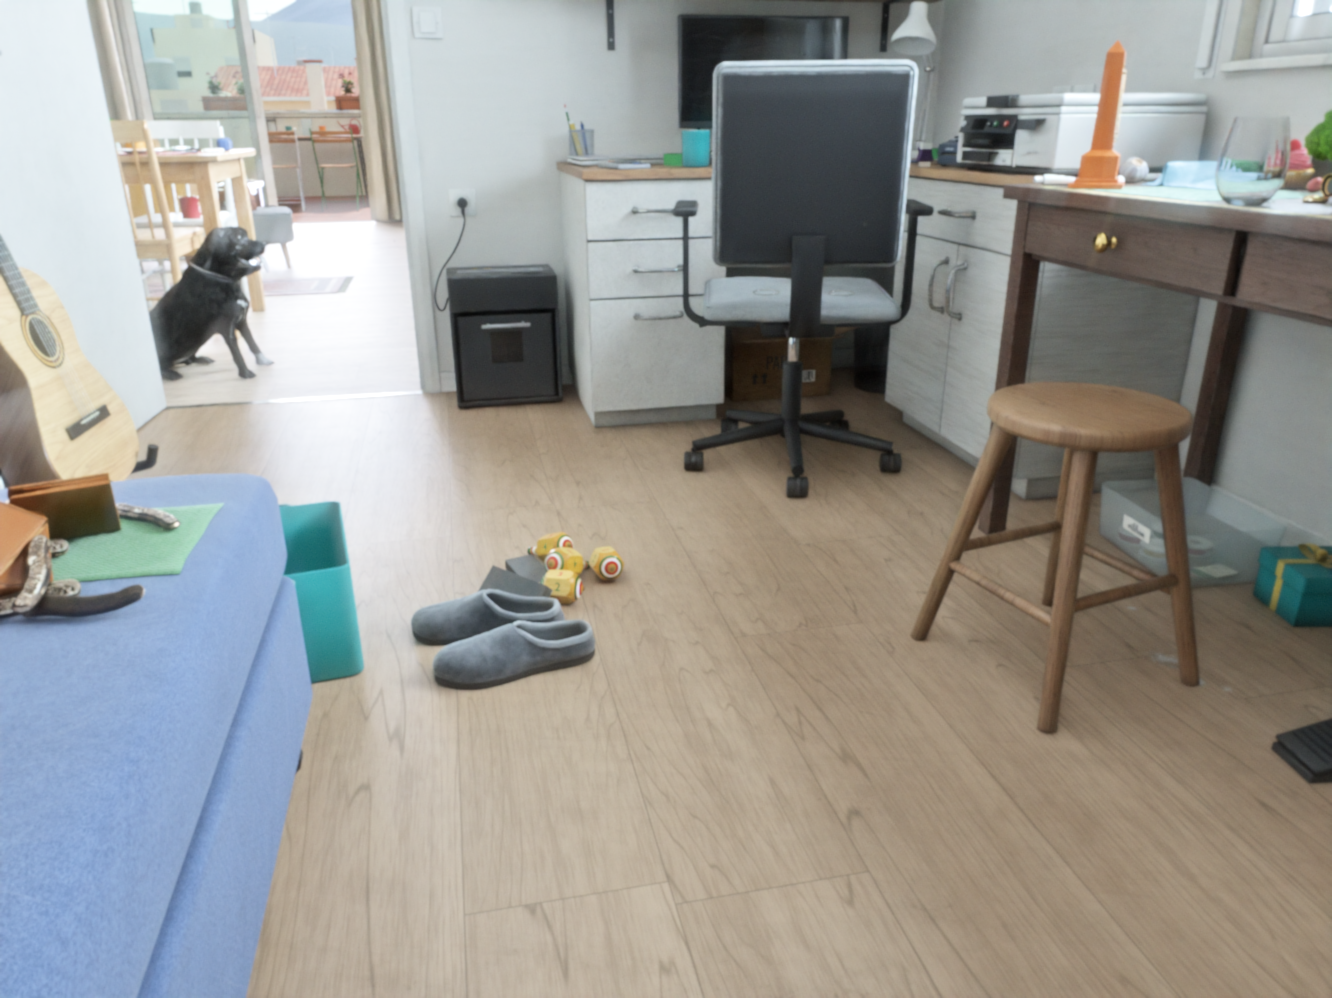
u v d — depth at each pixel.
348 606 1.574
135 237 3.709
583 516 2.268
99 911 0.626
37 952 0.562
